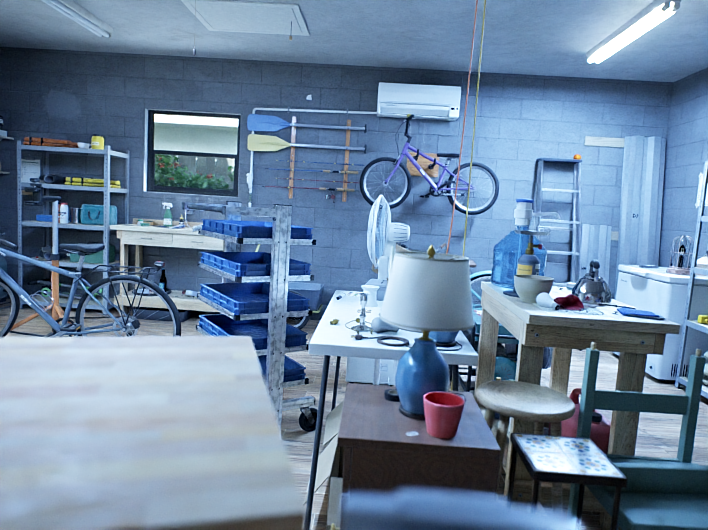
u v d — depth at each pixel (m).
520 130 5.302
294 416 3.020
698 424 3.288
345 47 4.729
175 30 4.548
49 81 5.447
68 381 0.772
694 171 4.742
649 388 3.959
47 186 5.123
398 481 1.362
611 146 5.260
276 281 2.559
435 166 5.357
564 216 5.376
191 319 5.275
